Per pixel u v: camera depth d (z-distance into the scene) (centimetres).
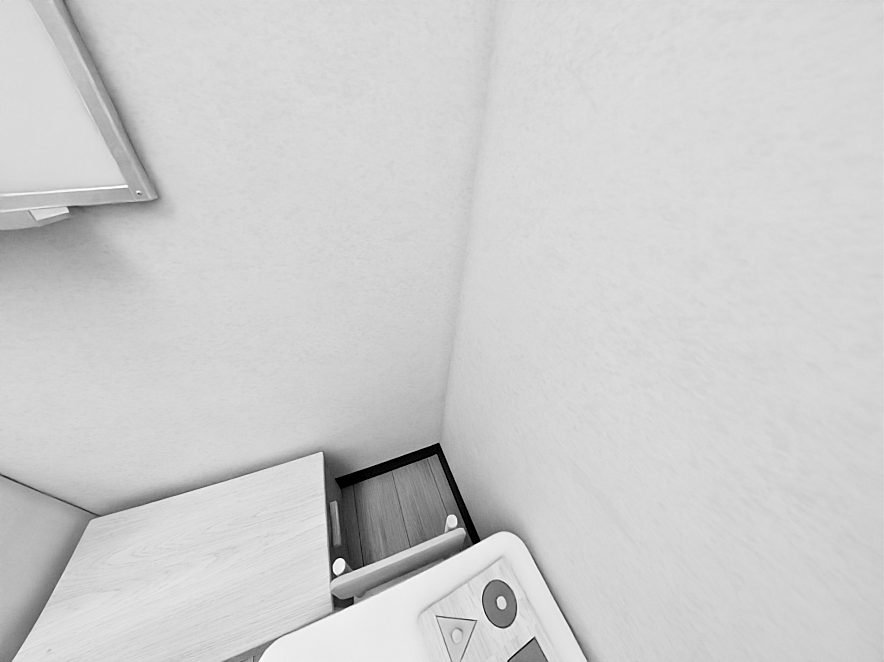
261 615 45.9
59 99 21.7
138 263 33.9
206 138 29.3
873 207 10.7
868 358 11.6
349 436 80.9
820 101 11.5
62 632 39.5
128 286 34.9
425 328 64.4
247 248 38.6
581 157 25.8
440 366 76.6
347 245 44.5
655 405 23.3
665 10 16.5
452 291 60.4
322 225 40.9
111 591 45.3
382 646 36.8
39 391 37.5
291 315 48.3
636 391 24.9
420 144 39.1
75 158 24.6
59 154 23.9
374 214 43.1
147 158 28.1
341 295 49.9
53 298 31.7
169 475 61.0
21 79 20.0
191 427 54.8
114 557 49.8
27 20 18.4
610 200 23.9
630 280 23.6
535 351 39.0
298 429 69.3
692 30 15.5
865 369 11.8
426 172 42.1
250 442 65.1
